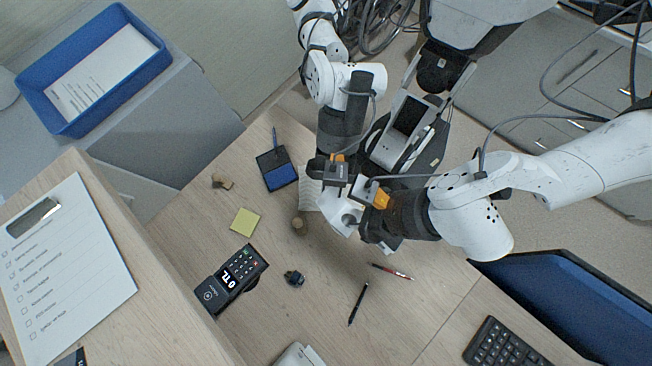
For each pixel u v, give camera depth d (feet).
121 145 2.118
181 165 2.793
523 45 3.480
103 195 1.568
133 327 1.318
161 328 1.302
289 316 2.274
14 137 2.034
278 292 2.344
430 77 2.399
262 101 5.565
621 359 1.872
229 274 2.109
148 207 2.564
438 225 1.117
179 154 2.664
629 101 3.099
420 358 2.078
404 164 3.038
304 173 2.611
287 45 4.993
